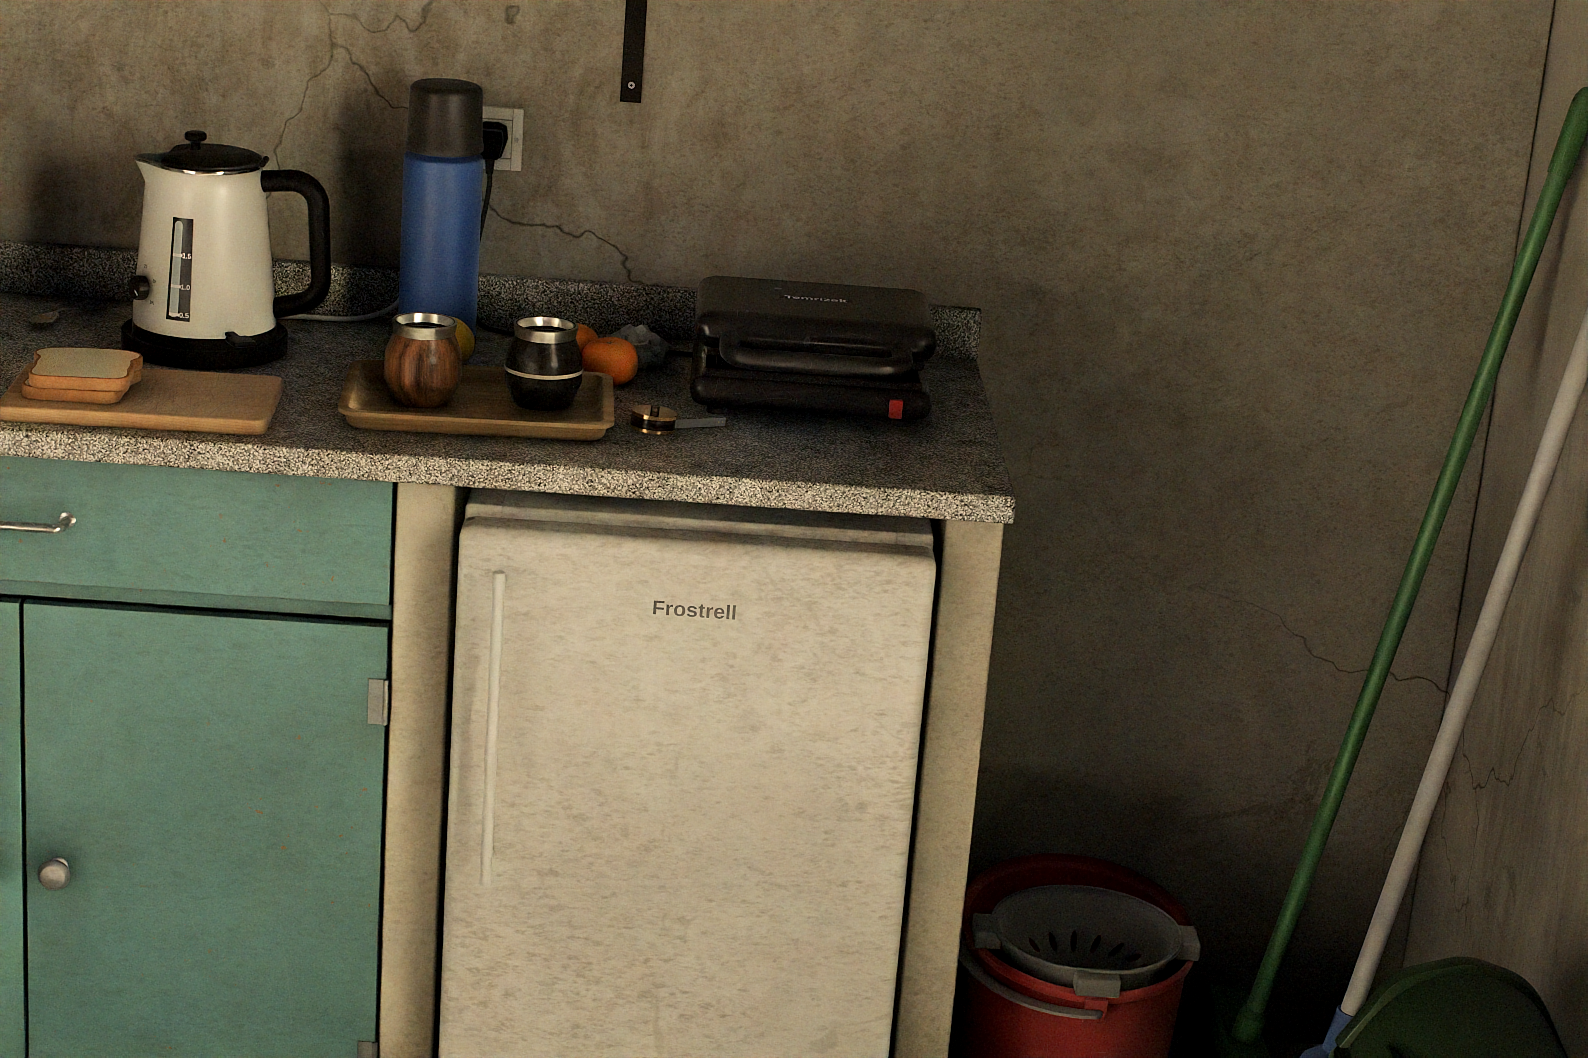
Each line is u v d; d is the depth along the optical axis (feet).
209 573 9.684
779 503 9.524
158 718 9.847
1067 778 11.787
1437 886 11.670
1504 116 10.951
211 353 10.177
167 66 10.791
